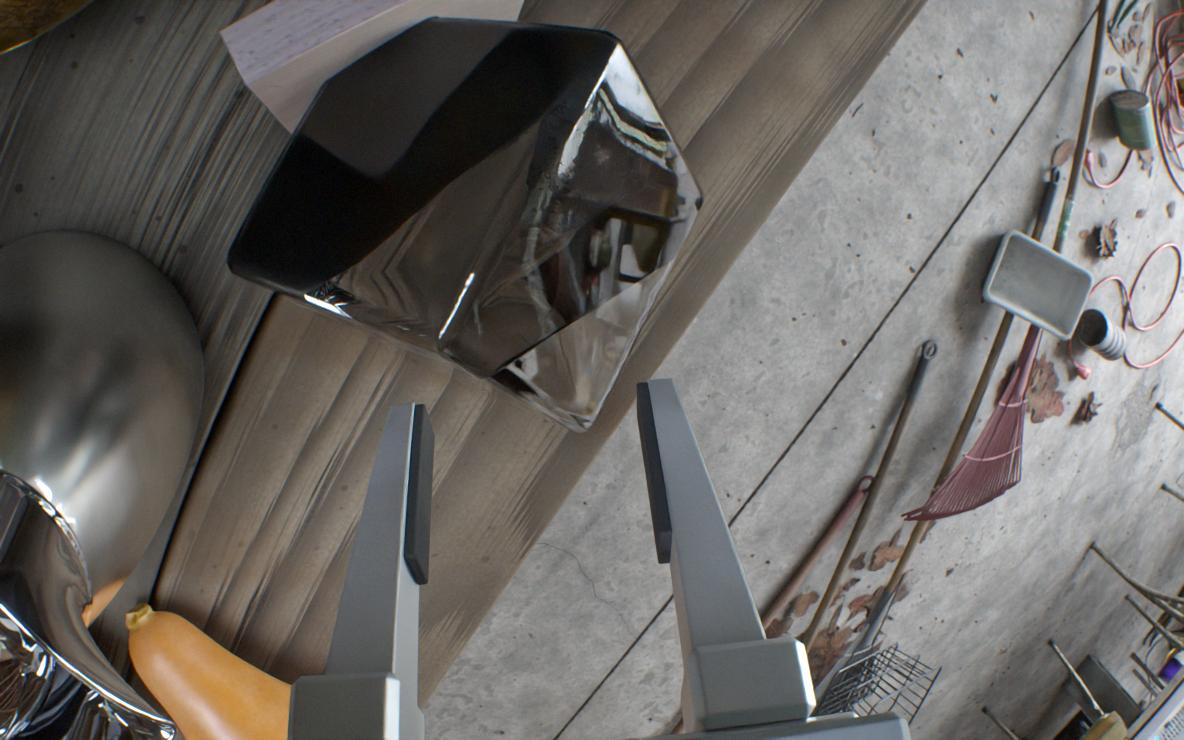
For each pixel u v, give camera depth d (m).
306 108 0.176
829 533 1.689
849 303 1.346
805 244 1.238
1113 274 1.551
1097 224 1.431
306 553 0.305
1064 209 1.298
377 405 0.278
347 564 0.316
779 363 1.378
